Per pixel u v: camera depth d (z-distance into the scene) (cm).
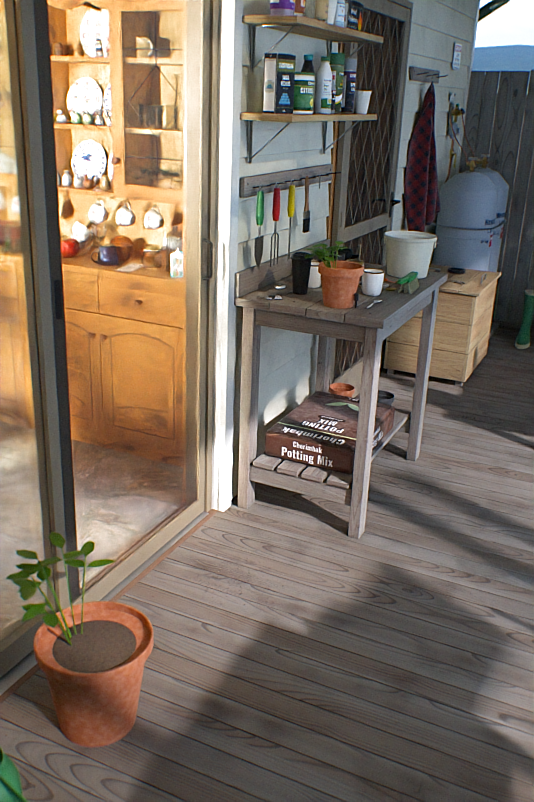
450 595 272.6
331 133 351.2
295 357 364.5
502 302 599.0
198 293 283.5
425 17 443.3
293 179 309.5
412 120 460.0
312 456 310.5
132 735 208.1
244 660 237.3
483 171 545.2
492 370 504.5
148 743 205.8
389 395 364.8
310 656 240.2
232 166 273.0
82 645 204.2
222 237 282.5
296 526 312.7
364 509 304.3
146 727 210.9
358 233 398.8
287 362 353.9
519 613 264.4
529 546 304.8
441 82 498.6
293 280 299.2
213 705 219.4
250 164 288.0
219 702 220.6
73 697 195.5
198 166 268.1
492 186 511.7
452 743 209.7
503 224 557.6
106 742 204.3
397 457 376.3
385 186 439.9
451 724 216.1
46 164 200.7
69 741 205.4
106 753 202.1
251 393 305.8
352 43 343.6
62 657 199.6
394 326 298.0
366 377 282.2
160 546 291.7
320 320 284.5
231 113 266.1
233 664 235.5
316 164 342.7
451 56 508.8
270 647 243.4
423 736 211.6
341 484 301.1
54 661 198.1
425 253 330.9
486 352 524.0
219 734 209.6
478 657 242.6
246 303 291.2
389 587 275.7
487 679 233.5
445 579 281.6
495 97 557.0
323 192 357.0
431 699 224.8
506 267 589.8
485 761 204.4
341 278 276.8
